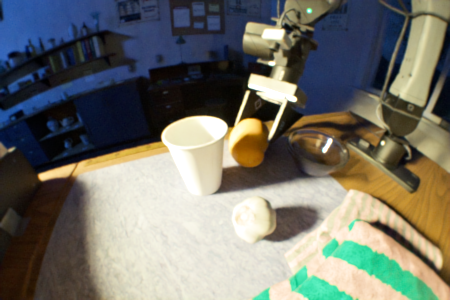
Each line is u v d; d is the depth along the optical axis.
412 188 0.190
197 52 2.037
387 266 0.074
